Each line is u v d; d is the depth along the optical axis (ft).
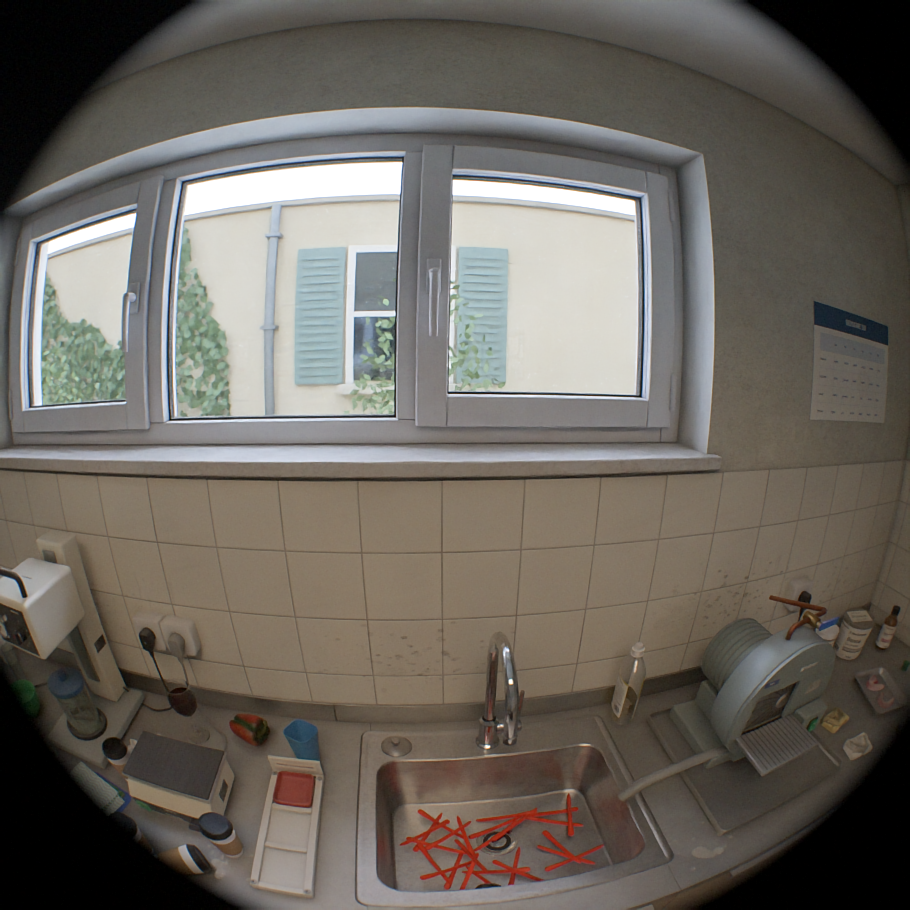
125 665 2.847
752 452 3.112
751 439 3.090
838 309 2.998
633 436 3.401
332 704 3.064
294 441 3.124
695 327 3.133
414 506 2.860
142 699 2.718
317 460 2.708
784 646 2.243
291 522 2.791
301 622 2.927
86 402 2.878
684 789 2.266
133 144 2.140
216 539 2.752
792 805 1.756
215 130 2.272
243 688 2.988
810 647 2.130
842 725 2.330
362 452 2.944
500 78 2.405
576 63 2.418
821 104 2.199
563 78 2.440
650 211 3.021
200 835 1.654
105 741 1.849
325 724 3.049
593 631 3.199
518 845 2.398
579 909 1.418
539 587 3.067
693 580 3.231
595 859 2.176
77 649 2.355
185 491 2.669
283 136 2.617
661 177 2.974
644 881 1.544
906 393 3.305
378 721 3.134
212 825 1.552
